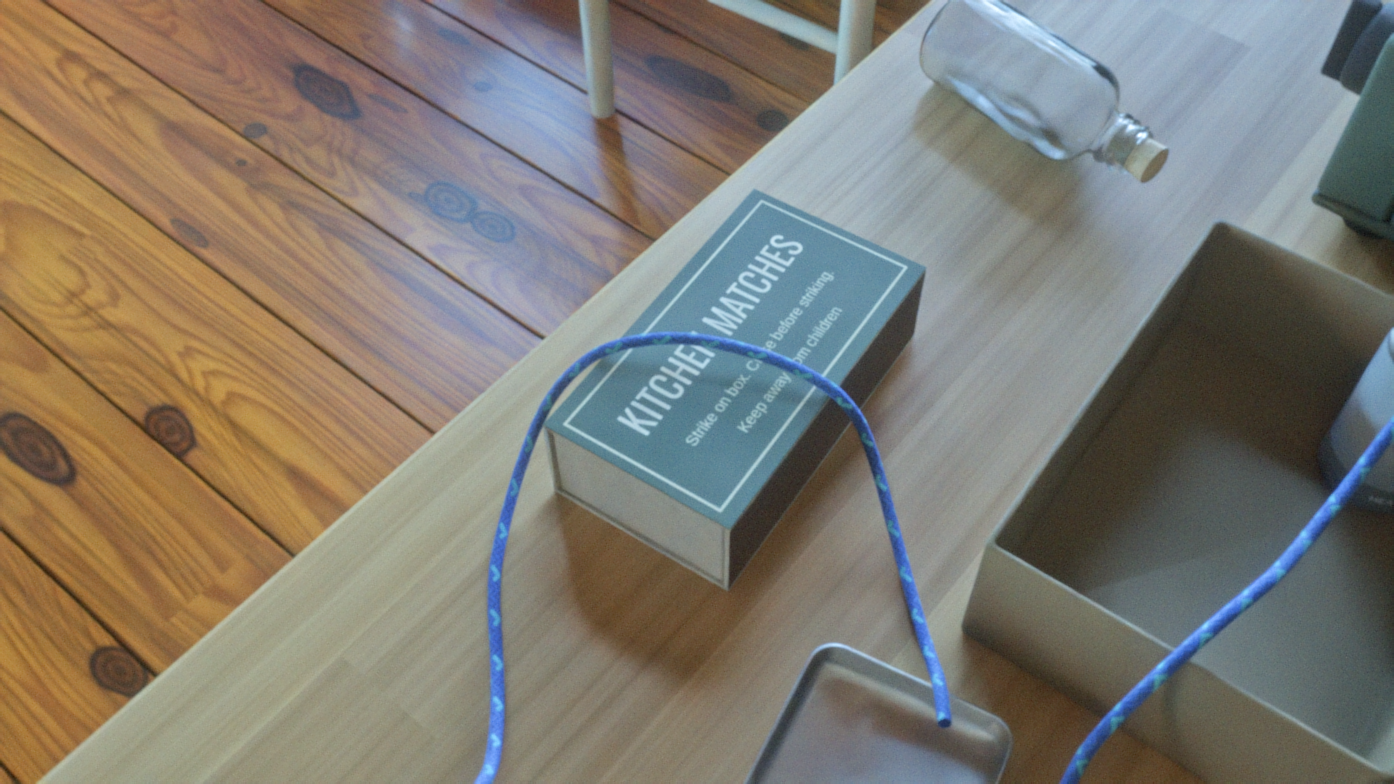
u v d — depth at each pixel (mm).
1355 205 478
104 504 1376
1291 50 559
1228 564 410
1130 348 402
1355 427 405
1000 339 468
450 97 1744
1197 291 457
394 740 382
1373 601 402
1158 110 537
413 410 1444
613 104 1712
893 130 532
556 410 407
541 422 427
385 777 376
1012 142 527
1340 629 397
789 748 379
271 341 1503
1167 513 421
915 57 558
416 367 1479
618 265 1566
